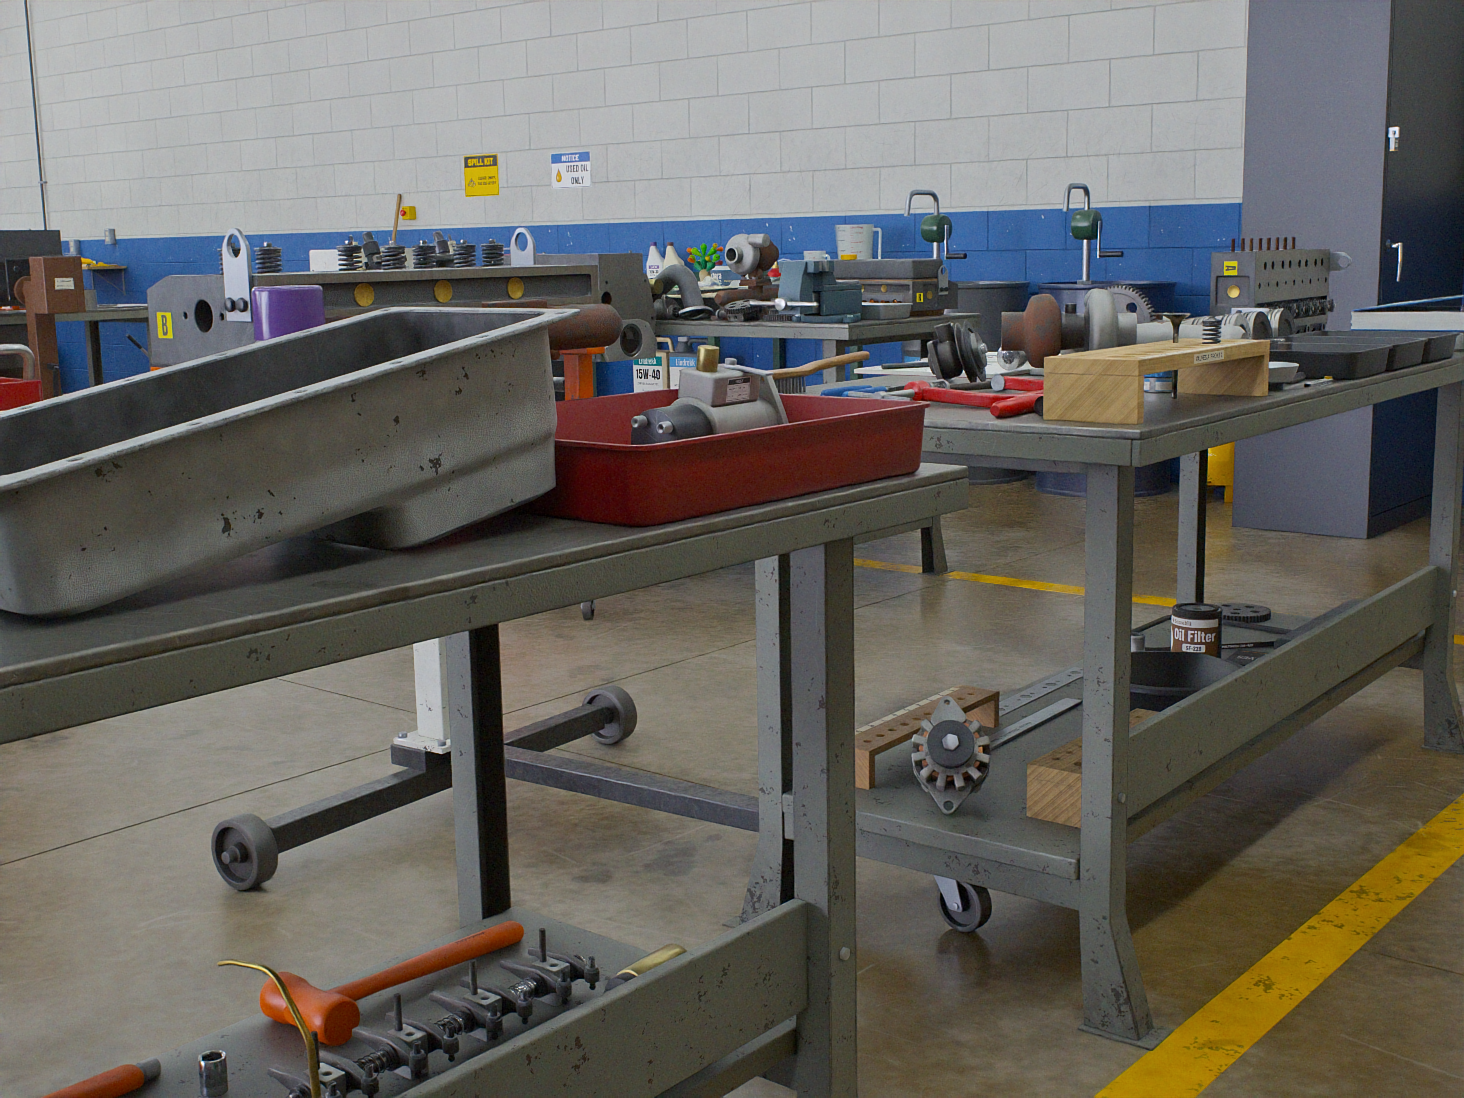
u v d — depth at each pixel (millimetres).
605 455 1396
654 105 9022
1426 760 3452
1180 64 7114
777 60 8458
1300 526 6089
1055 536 6126
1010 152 7690
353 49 10548
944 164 7923
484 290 1834
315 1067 1425
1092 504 2191
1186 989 2426
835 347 4923
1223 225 7094
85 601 1077
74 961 2599
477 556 1282
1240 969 2488
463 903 2143
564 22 9357
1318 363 2673
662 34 8916
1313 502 6045
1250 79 5972
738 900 2788
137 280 12509
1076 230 6894
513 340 1331
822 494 1562
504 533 1383
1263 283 3305
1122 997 2271
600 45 9210
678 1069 1628
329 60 10714
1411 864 2886
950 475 1713
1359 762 3448
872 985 2459
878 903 2764
